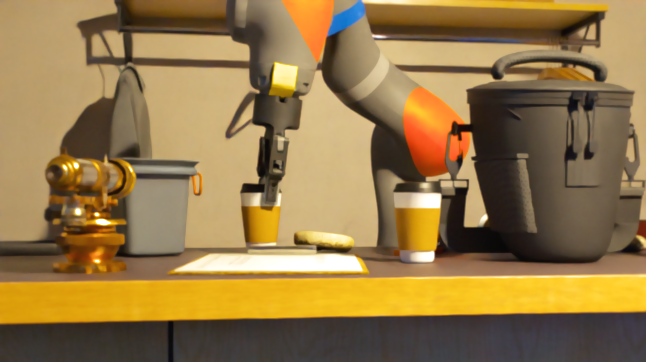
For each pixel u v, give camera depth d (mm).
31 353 910
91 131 2959
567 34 3152
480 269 1026
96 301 876
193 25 3006
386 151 1890
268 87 1287
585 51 3216
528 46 3184
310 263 1056
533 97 1111
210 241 3021
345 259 1128
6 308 864
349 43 1713
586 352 1000
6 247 1264
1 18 2913
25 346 909
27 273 966
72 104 2949
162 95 2992
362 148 3097
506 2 2828
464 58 3149
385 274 955
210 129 3017
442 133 1812
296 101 1305
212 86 3017
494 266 1074
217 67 3019
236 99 3029
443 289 929
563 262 1128
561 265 1092
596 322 1001
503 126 1134
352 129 3091
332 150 3081
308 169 3069
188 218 3009
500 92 1132
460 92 3148
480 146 1180
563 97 1098
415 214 1113
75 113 2950
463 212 1212
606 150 1118
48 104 2937
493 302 937
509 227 1138
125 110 2453
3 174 2918
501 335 985
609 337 1004
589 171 1106
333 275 941
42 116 2935
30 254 1271
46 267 1052
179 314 888
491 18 2991
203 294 892
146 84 2984
